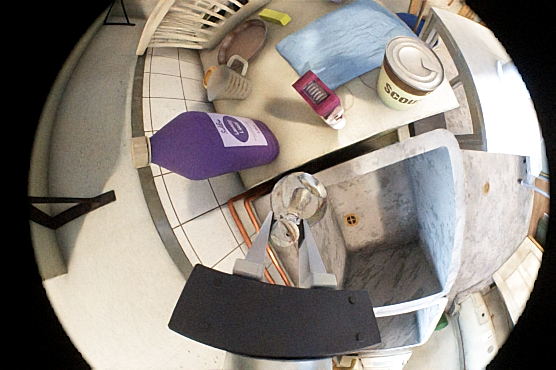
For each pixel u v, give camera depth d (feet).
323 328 0.185
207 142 0.512
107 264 0.303
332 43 0.607
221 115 0.659
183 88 0.938
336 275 1.658
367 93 0.676
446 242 0.799
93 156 0.308
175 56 0.821
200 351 0.490
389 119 0.672
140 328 0.291
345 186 1.990
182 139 0.442
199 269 0.223
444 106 0.453
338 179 0.996
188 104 0.983
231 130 0.651
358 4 0.350
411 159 1.307
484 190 1.619
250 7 0.575
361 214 1.997
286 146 1.013
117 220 0.432
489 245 1.547
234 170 0.757
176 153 0.436
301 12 0.562
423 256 1.343
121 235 0.434
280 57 0.797
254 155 0.791
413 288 1.068
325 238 1.654
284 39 0.697
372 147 3.093
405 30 0.326
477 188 1.783
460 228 0.615
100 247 0.295
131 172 0.555
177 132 0.432
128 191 0.526
